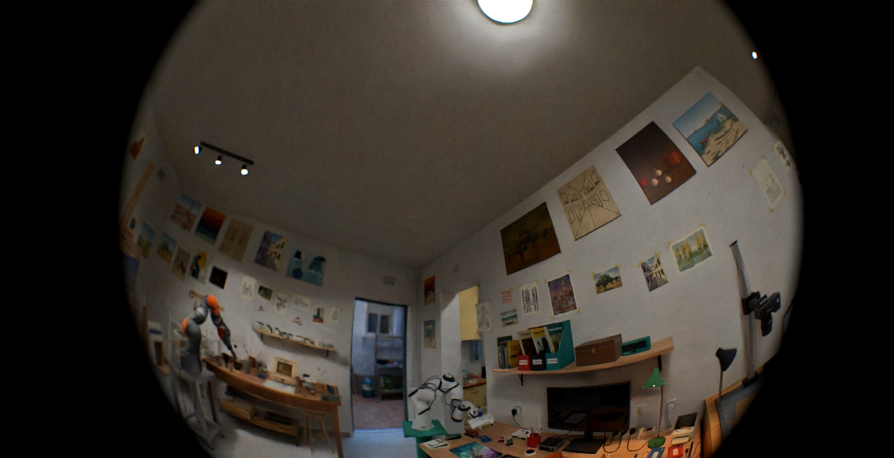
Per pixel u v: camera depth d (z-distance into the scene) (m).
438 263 2.843
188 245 0.845
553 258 1.372
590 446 0.421
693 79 0.465
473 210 1.922
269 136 0.964
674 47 0.403
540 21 0.597
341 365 1.784
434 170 1.469
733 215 0.324
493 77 0.893
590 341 0.865
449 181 1.577
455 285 2.392
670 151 0.723
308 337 1.716
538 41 0.695
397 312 4.699
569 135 1.197
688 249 0.573
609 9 0.423
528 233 1.630
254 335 1.228
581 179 1.315
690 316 0.451
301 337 1.585
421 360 2.426
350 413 1.448
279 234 2.036
